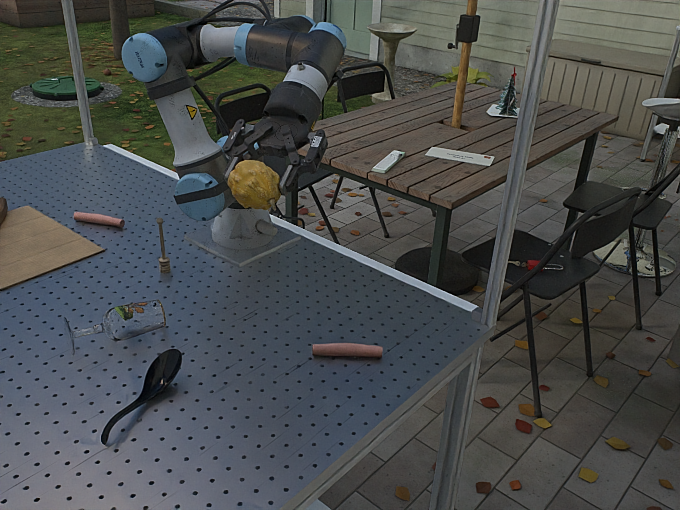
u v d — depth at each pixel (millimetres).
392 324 1092
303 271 1236
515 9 5936
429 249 3149
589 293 2972
